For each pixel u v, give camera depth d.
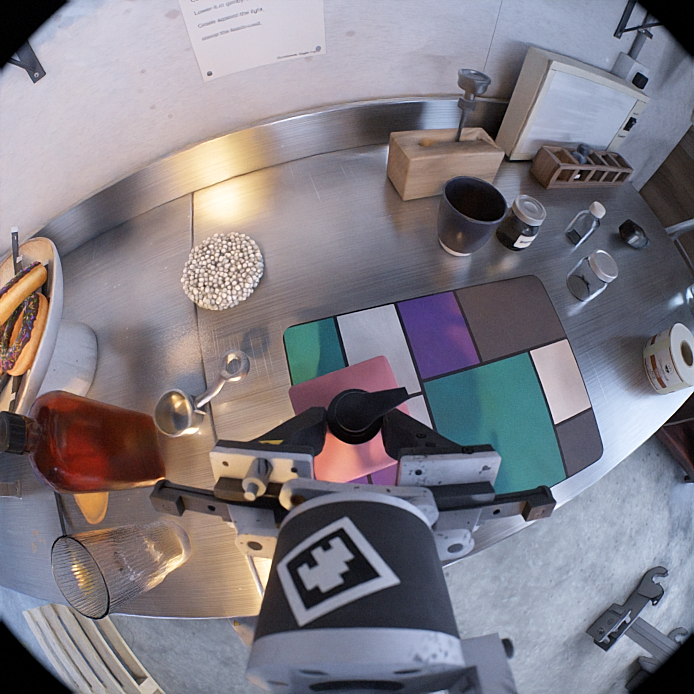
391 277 0.394
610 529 0.970
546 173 0.442
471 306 0.377
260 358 0.358
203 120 0.371
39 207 0.335
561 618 0.834
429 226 0.424
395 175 0.428
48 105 0.201
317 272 0.397
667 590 0.756
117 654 0.722
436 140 0.378
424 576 0.062
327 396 0.210
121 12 0.150
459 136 0.372
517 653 0.790
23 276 0.200
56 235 0.379
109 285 0.400
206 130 0.391
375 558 0.063
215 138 0.384
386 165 0.471
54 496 0.284
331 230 0.421
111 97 0.257
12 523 0.253
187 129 0.373
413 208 0.436
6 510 0.259
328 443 0.199
